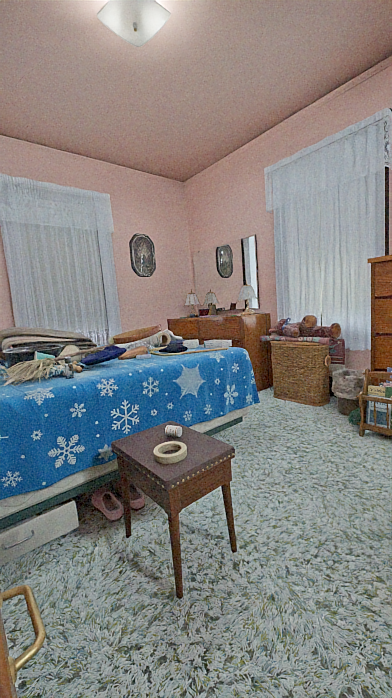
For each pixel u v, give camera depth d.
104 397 1.296
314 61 2.084
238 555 1.089
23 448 1.094
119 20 1.564
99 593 0.988
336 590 0.935
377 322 1.966
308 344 2.485
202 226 3.789
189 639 0.823
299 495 1.403
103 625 0.875
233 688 0.707
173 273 3.907
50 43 1.790
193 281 4.080
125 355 1.793
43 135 2.694
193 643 0.817
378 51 2.031
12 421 1.075
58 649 0.819
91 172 3.156
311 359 2.747
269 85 2.290
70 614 0.916
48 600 0.965
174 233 3.883
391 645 0.772
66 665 0.783
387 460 1.642
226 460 1.027
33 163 2.803
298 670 0.730
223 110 2.548
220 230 3.563
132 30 1.621
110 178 3.293
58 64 1.946
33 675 0.759
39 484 1.120
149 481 0.981
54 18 1.639
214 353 1.782
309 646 0.781
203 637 0.826
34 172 2.813
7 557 1.097
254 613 0.875
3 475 1.069
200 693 0.706
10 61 1.890
